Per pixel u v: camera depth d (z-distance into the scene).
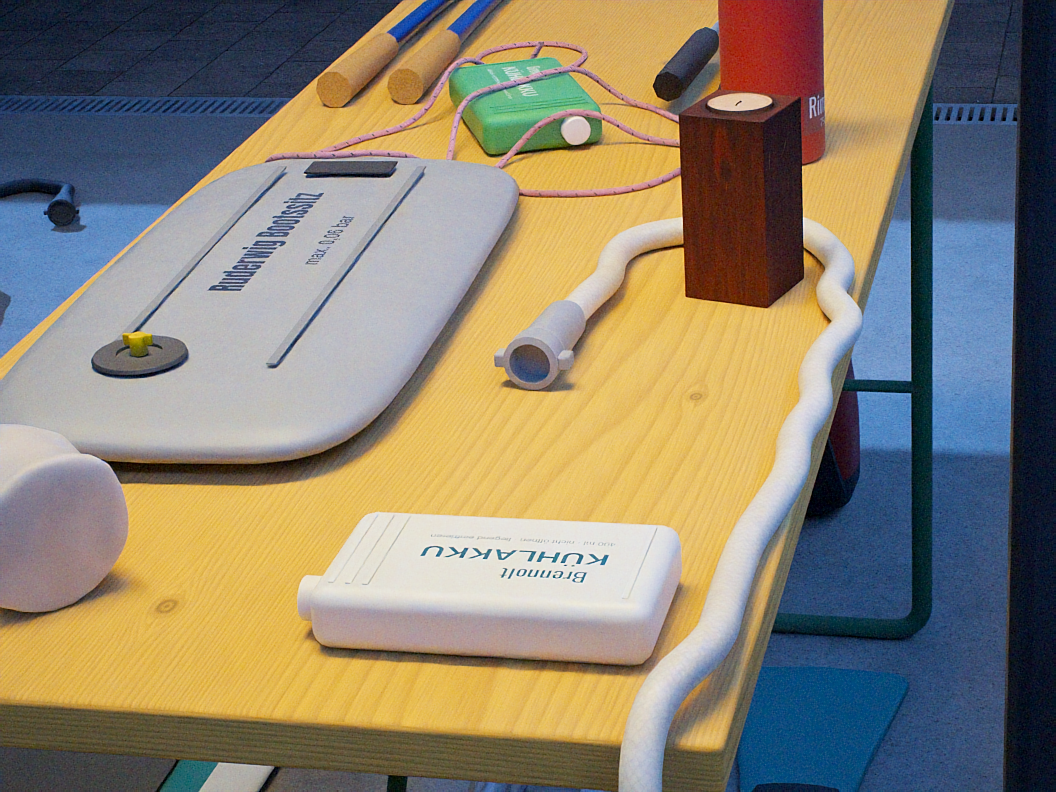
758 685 2.516
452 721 1.018
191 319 1.390
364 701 1.038
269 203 1.577
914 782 2.350
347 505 1.222
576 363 1.379
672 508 1.195
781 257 1.447
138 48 5.202
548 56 2.008
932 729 2.438
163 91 4.865
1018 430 0.479
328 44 5.139
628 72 1.946
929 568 2.565
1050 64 0.447
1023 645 0.496
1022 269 0.466
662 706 0.983
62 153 4.501
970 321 3.457
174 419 1.269
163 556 1.181
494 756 1.013
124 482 1.265
